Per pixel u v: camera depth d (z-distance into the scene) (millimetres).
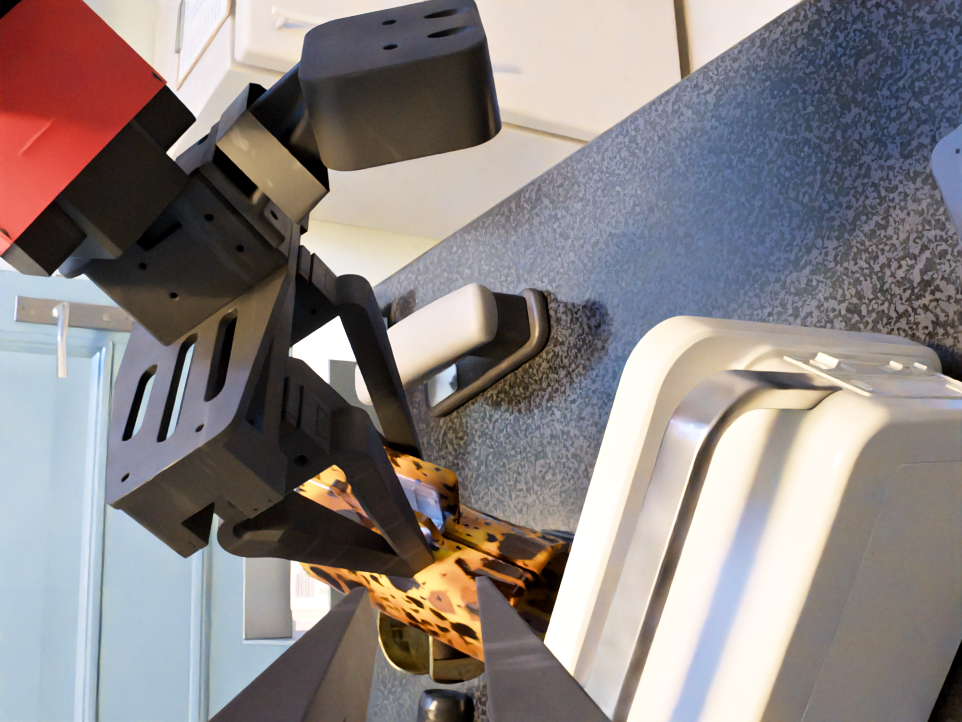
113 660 1599
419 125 255
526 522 516
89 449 1652
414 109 252
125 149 252
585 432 480
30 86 239
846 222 357
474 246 589
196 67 1655
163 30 1925
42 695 1540
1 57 235
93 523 1626
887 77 347
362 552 322
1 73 235
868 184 350
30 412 1619
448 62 246
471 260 590
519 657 120
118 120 249
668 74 1854
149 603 1645
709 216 419
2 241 244
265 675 122
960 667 303
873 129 350
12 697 1518
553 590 365
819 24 376
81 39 248
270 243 279
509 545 338
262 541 298
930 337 324
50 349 1651
